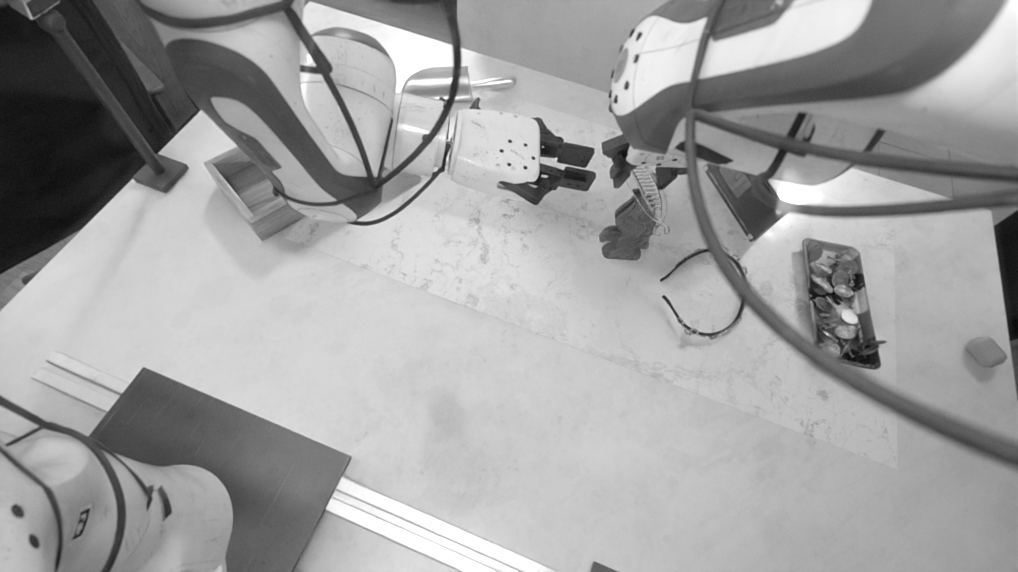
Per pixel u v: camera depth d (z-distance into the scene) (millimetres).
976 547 653
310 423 677
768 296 818
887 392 121
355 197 468
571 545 625
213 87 316
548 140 635
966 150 190
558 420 700
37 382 682
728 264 181
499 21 1224
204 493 549
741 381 744
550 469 667
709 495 664
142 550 444
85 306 739
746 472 681
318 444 620
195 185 857
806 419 722
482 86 984
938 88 173
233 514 578
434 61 1049
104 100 718
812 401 735
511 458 671
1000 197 166
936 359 782
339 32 472
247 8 287
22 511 274
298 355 723
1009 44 156
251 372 706
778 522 653
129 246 792
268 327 741
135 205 830
